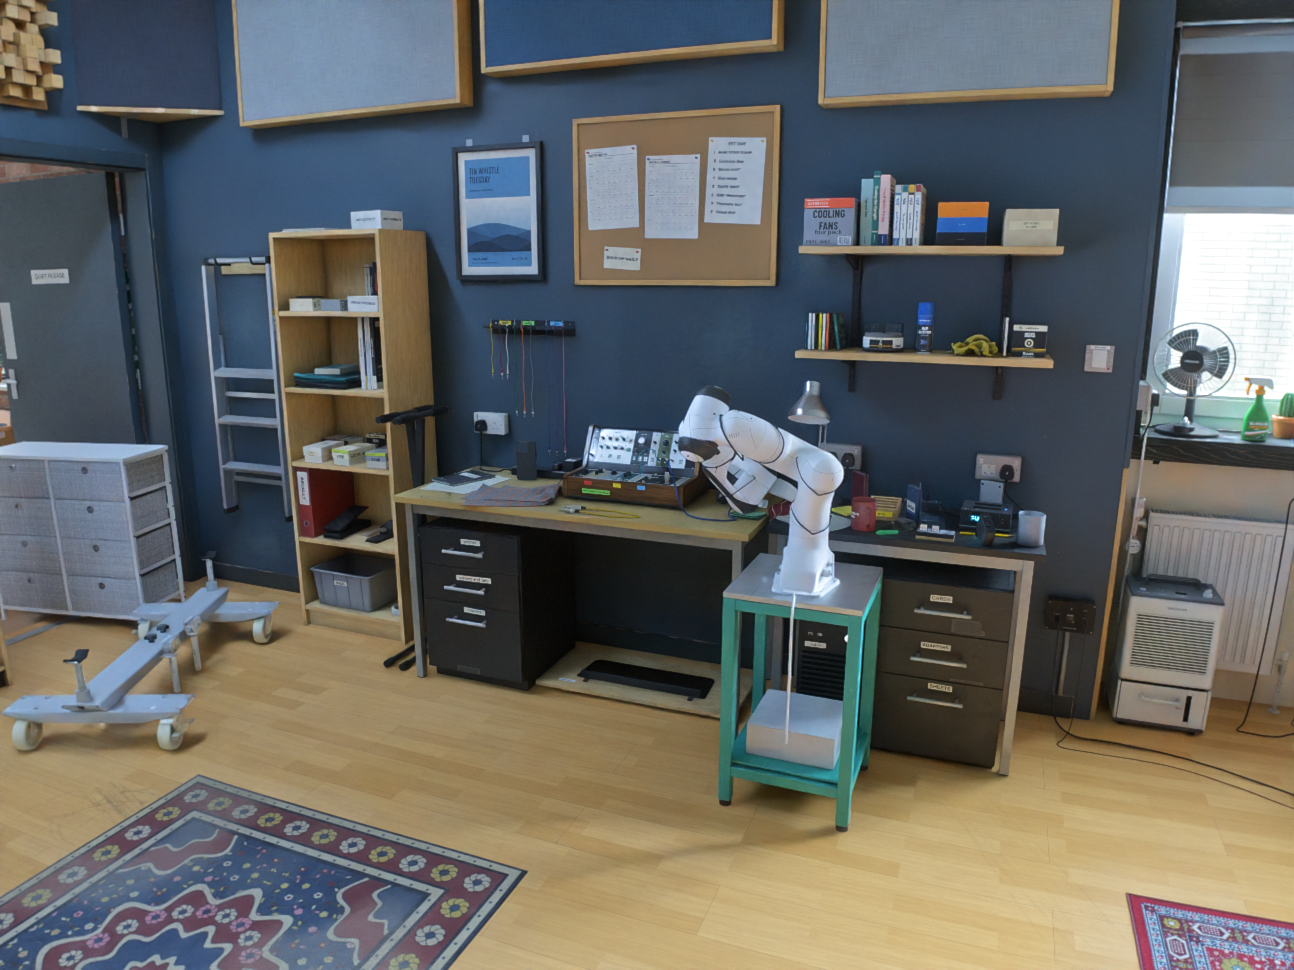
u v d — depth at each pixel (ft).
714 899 7.196
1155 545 10.208
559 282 11.392
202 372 14.072
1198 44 9.079
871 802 8.550
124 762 9.134
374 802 8.531
